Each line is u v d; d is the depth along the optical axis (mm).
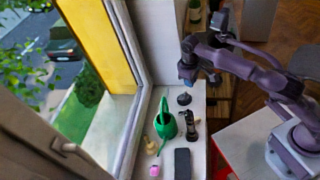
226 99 1665
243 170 895
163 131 1004
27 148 421
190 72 635
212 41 1500
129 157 926
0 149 366
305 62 1781
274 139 839
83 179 608
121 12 863
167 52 1145
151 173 934
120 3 840
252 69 506
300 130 735
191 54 611
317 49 1844
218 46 1478
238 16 3290
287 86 489
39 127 427
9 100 363
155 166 954
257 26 2553
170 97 1281
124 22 899
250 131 1017
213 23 793
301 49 1909
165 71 1270
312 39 2636
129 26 933
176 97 1274
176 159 977
